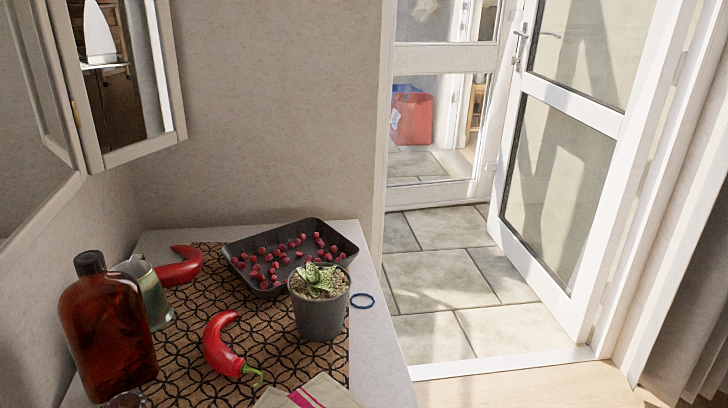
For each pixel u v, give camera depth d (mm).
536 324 1884
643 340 1460
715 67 1238
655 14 1313
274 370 673
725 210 1205
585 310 1701
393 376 674
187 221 1073
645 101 1369
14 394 541
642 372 1511
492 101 2541
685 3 1224
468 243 2425
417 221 2619
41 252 621
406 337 1799
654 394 1479
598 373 1659
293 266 901
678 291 1359
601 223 1591
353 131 1039
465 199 2783
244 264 878
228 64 932
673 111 1338
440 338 1799
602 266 1610
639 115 1395
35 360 591
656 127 1387
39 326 606
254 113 985
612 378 1640
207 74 934
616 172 1506
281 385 649
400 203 2681
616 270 1609
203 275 871
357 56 966
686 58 1284
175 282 831
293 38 930
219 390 638
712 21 1186
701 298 1295
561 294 1848
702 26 1229
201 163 1016
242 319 767
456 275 2171
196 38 900
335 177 1083
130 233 985
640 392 1586
